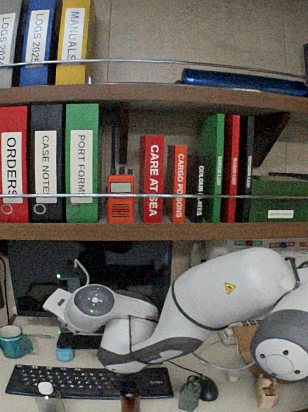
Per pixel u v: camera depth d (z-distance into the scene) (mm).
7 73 749
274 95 799
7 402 693
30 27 722
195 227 783
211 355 966
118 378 822
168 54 1014
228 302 408
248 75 931
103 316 586
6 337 873
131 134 1072
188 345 474
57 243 972
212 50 1020
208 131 857
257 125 1047
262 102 802
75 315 599
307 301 335
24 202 764
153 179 806
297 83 940
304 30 1015
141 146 889
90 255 989
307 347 286
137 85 770
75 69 764
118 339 600
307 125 1107
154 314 658
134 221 874
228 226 789
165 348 485
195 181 827
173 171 828
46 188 761
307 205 834
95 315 581
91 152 750
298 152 1128
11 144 729
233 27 1001
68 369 858
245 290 390
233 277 403
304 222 805
